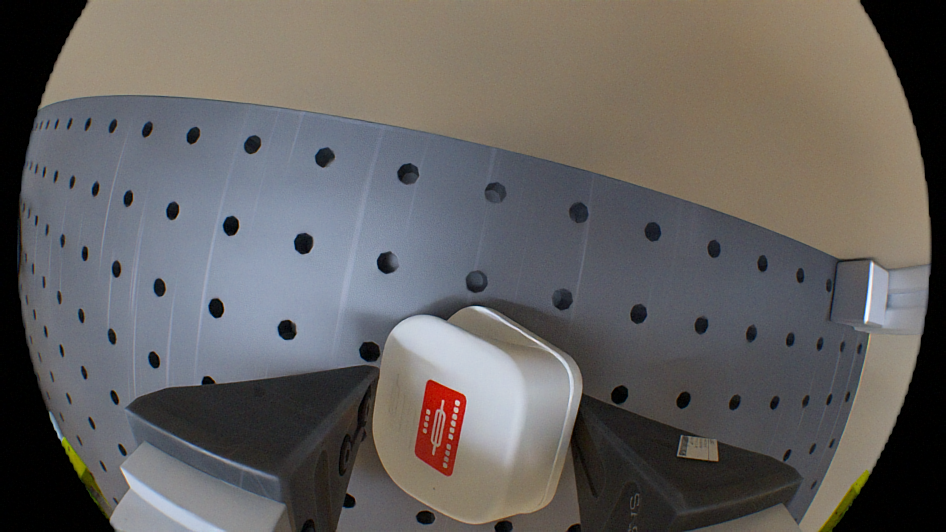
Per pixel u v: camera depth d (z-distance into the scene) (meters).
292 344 0.113
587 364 0.120
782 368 0.127
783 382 0.127
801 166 0.072
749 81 0.052
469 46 0.067
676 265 0.124
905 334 0.092
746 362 0.125
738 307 0.126
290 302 0.114
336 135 0.118
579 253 0.122
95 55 0.068
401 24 0.063
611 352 0.121
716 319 0.125
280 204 0.115
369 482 0.112
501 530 0.117
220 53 0.079
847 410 0.131
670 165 0.100
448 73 0.079
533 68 0.070
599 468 0.068
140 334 0.108
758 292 0.127
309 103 0.109
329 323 0.115
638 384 0.121
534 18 0.055
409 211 0.118
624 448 0.060
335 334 0.115
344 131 0.118
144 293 0.109
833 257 0.133
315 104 0.110
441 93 0.090
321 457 0.053
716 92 0.059
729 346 0.125
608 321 0.121
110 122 0.110
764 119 0.061
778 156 0.072
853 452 0.110
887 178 0.052
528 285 0.120
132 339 0.107
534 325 0.119
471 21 0.059
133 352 0.107
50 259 0.102
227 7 0.058
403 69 0.080
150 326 0.109
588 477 0.071
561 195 0.122
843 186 0.070
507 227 0.121
